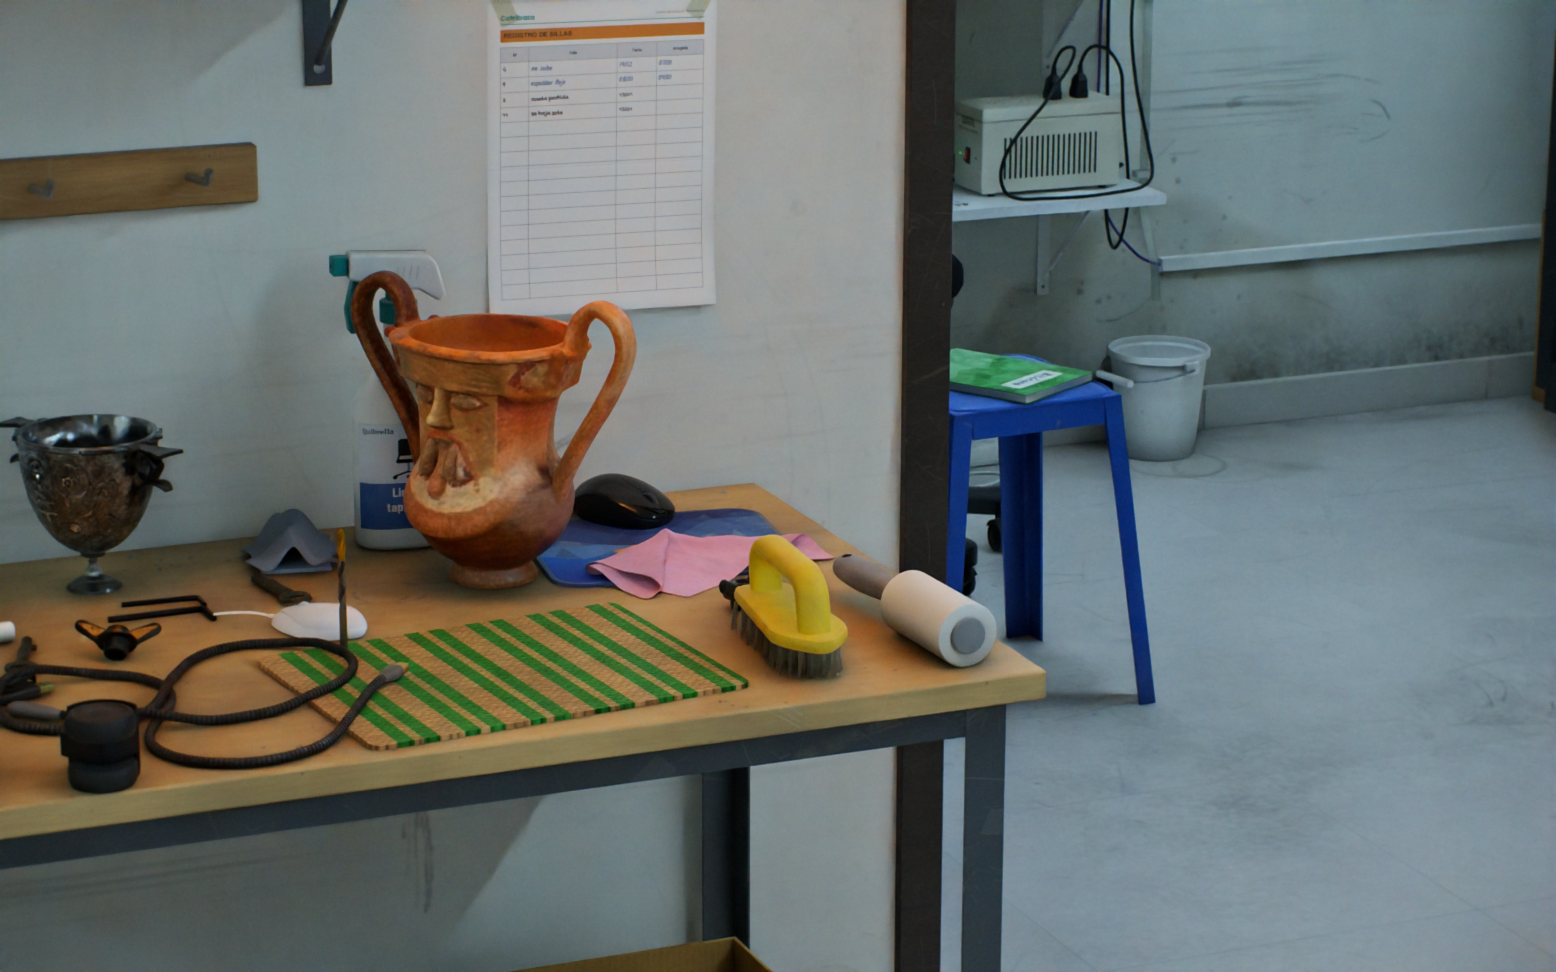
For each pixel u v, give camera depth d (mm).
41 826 2680
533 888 3541
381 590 3170
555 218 3382
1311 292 6893
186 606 3125
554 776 2864
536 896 3545
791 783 3619
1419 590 5913
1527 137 6989
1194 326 6816
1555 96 6638
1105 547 6138
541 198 3373
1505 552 6115
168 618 3094
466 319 3215
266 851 3428
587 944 3578
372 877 3475
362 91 3285
